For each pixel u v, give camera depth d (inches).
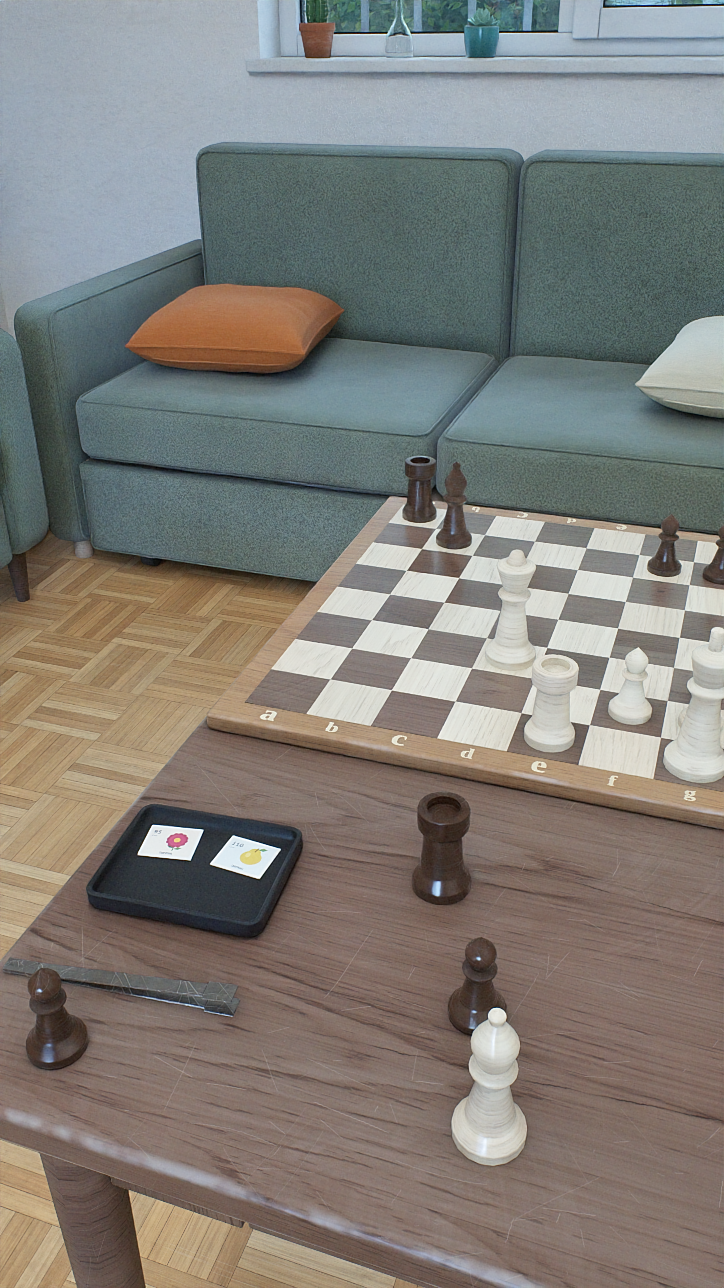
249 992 20.72
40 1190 46.67
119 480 93.60
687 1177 17.33
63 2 110.32
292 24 108.75
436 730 27.33
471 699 28.56
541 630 31.74
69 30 111.50
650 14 97.60
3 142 119.89
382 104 104.97
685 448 77.64
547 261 97.79
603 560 35.79
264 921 22.00
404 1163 17.59
